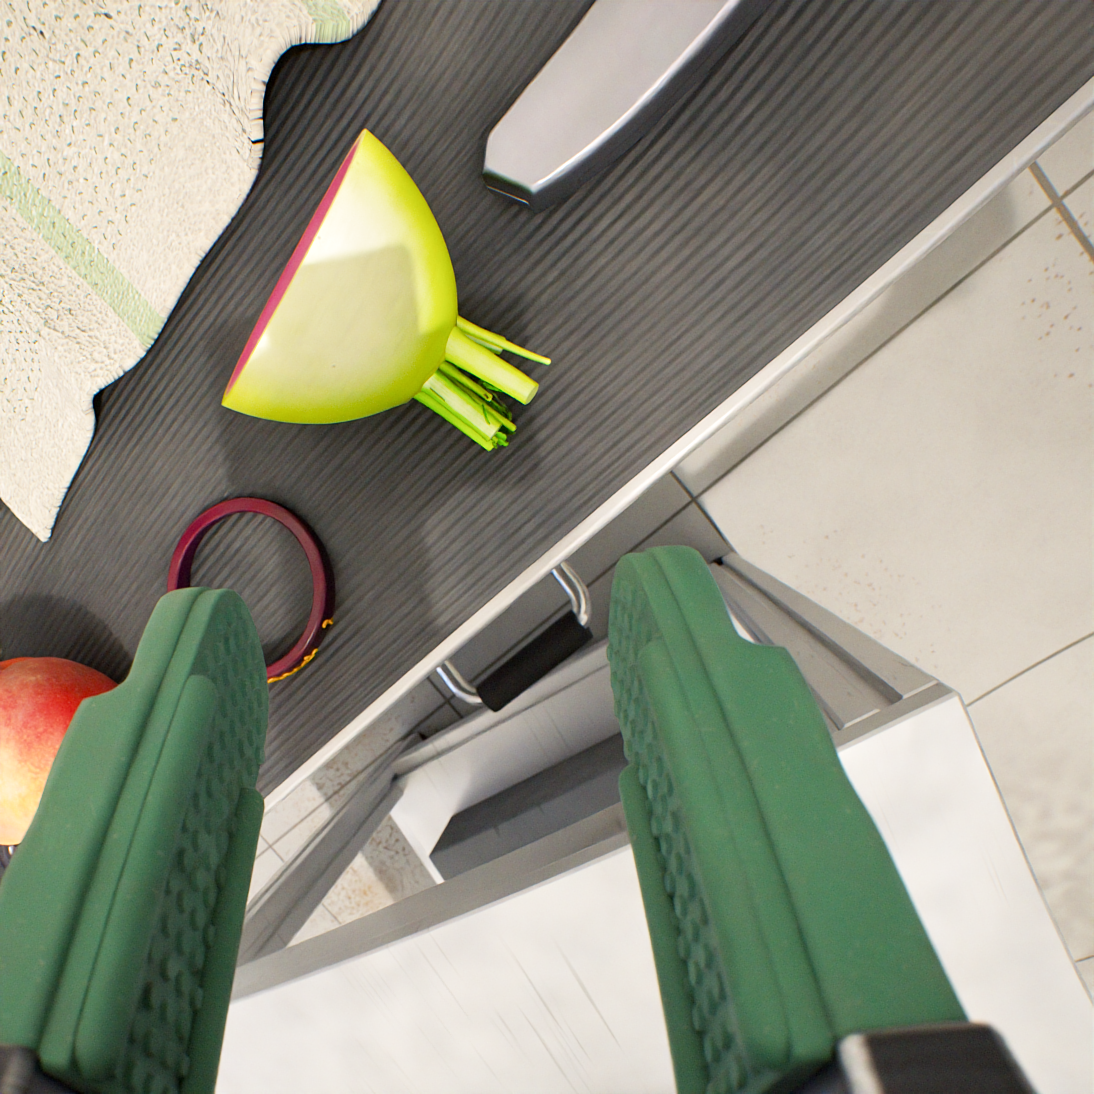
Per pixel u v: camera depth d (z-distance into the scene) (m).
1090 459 0.589
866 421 0.640
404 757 0.815
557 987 0.299
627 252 0.182
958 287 0.576
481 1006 0.316
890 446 0.640
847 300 0.170
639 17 0.148
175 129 0.203
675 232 0.176
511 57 0.172
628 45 0.151
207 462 0.251
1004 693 0.683
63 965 0.057
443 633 0.246
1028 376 0.582
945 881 0.225
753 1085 0.052
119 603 0.287
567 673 0.715
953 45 0.147
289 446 0.239
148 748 0.074
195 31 0.189
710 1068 0.063
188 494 0.258
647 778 0.088
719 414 0.193
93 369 0.233
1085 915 0.733
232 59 0.181
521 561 0.228
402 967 0.323
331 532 0.246
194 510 0.260
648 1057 0.297
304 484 0.242
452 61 0.177
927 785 0.217
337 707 0.271
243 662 0.103
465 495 0.226
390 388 0.179
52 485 0.271
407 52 0.179
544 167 0.166
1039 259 0.555
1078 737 0.672
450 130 0.183
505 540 0.227
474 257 0.196
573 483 0.213
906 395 0.619
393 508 0.235
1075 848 0.711
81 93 0.208
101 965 0.057
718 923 0.054
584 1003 0.297
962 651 0.684
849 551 0.692
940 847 0.222
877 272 0.166
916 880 0.229
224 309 0.227
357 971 0.333
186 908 0.076
